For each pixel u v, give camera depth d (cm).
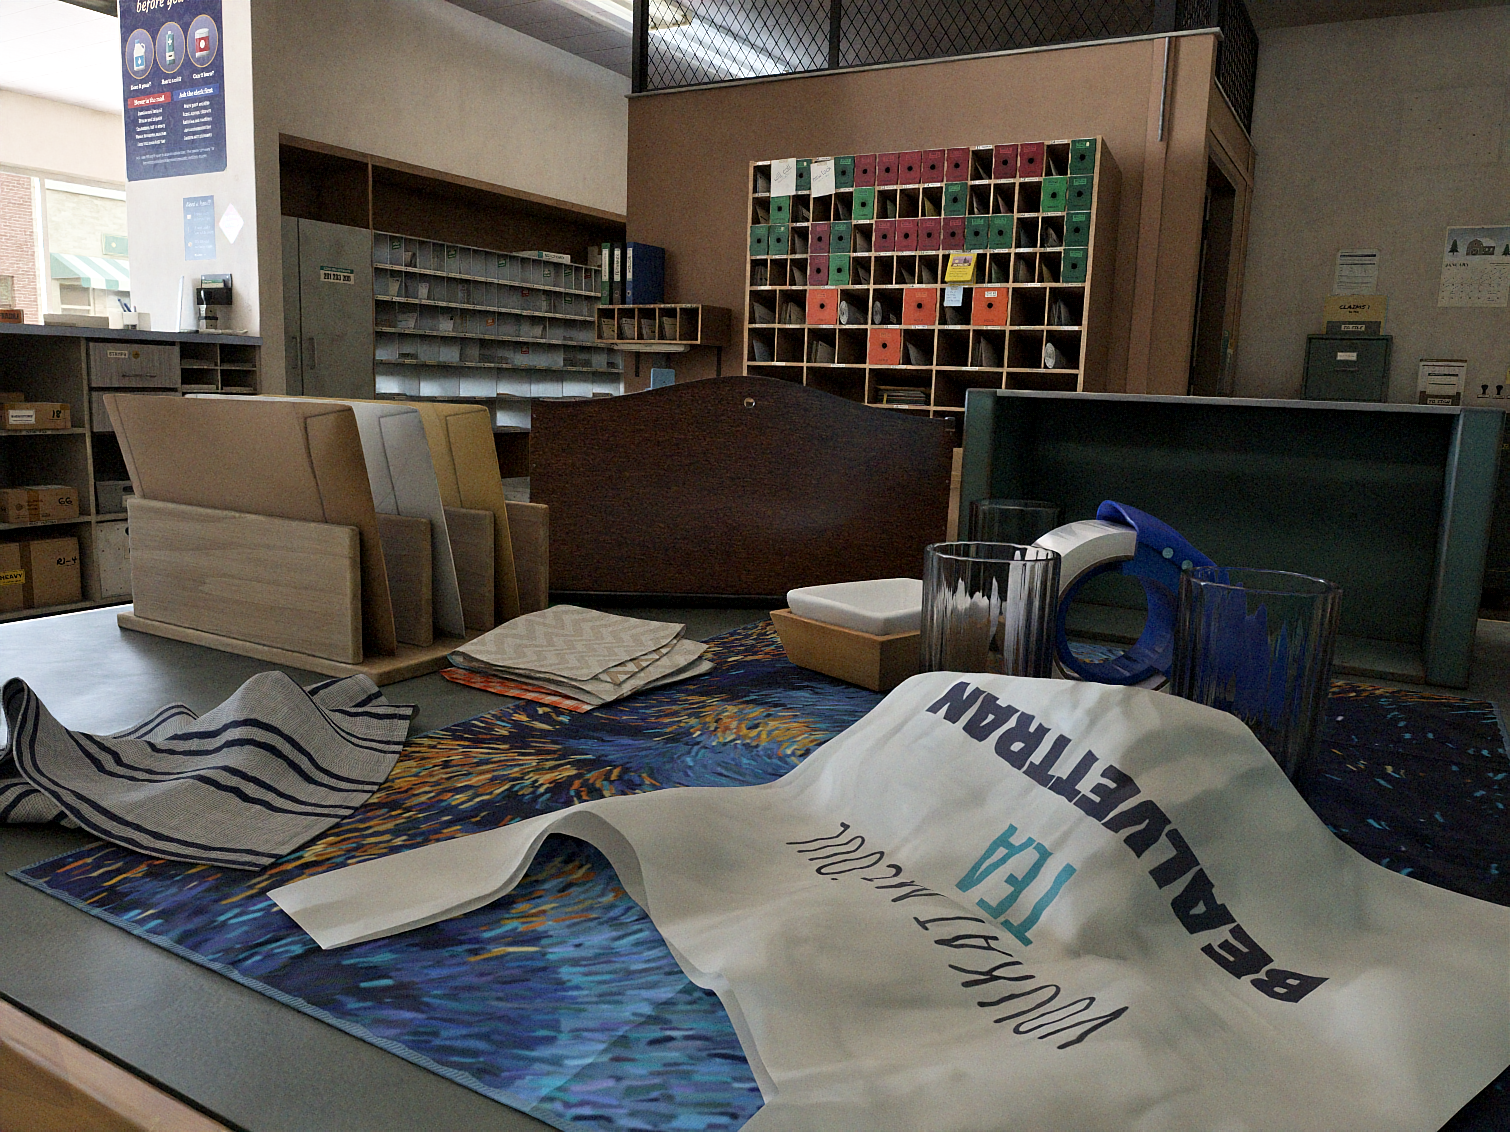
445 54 628.9
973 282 441.4
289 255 522.9
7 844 41.3
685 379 560.6
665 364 560.7
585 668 63.2
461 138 646.6
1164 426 88.8
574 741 55.3
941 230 445.3
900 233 453.5
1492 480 69.1
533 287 672.3
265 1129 26.4
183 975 32.9
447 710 59.9
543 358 692.0
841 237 476.8
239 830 42.9
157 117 475.8
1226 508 87.3
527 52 685.1
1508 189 576.3
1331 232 619.1
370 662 65.3
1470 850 45.3
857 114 498.4
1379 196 605.5
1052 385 456.3
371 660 65.8
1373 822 48.0
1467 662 71.0
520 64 681.1
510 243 706.5
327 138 567.9
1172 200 438.5
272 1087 27.9
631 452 85.8
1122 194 447.4
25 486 398.9
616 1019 31.4
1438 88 585.8
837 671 67.5
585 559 86.8
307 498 65.3
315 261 535.7
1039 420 93.7
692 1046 30.2
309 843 42.3
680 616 85.9
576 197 740.0
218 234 465.3
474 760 52.1
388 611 65.6
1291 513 85.0
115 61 767.1
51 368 408.9
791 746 55.7
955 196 440.4
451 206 660.1
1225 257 579.5
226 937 35.0
